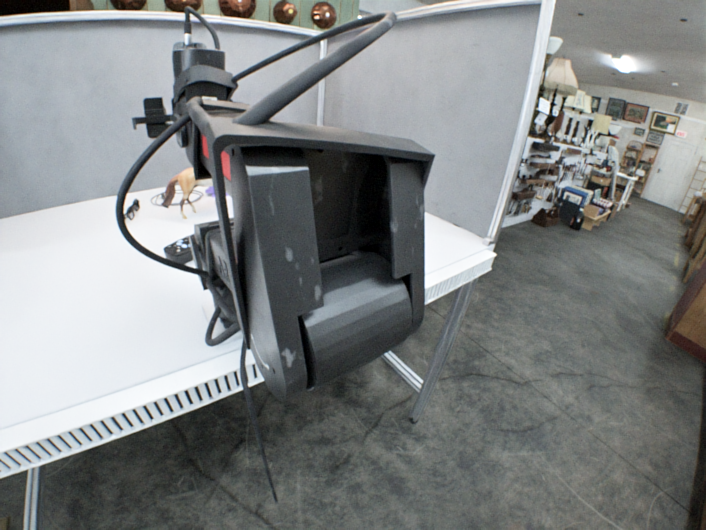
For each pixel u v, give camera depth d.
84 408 0.253
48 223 0.656
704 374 1.237
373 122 0.961
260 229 0.093
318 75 0.102
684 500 0.683
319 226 0.133
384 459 0.971
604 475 0.845
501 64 0.565
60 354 0.304
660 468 0.820
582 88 8.006
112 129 0.789
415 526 0.765
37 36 0.544
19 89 0.576
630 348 1.483
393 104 0.868
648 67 4.496
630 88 6.636
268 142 0.085
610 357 1.422
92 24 0.616
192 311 0.410
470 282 0.743
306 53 1.038
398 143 0.119
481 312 1.785
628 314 1.809
